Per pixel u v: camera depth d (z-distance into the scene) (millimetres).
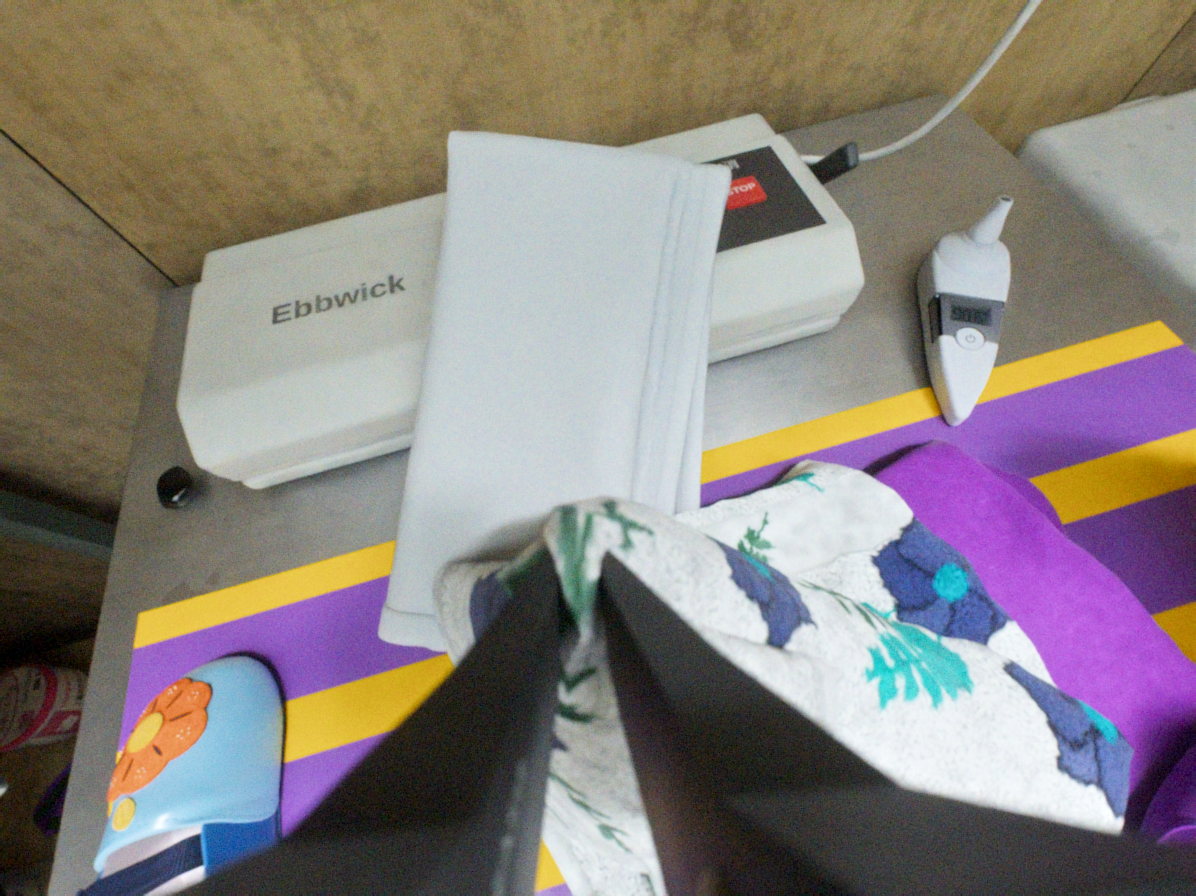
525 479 212
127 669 269
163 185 343
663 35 346
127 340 440
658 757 61
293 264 300
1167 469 270
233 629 273
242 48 293
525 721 60
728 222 285
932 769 167
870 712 164
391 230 313
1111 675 222
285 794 235
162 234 371
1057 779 179
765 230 280
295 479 313
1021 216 362
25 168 315
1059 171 393
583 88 362
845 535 236
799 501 247
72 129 304
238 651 267
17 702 797
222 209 367
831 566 233
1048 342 313
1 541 644
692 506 240
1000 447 284
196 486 317
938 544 225
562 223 225
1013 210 366
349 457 298
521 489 212
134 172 332
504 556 208
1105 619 222
